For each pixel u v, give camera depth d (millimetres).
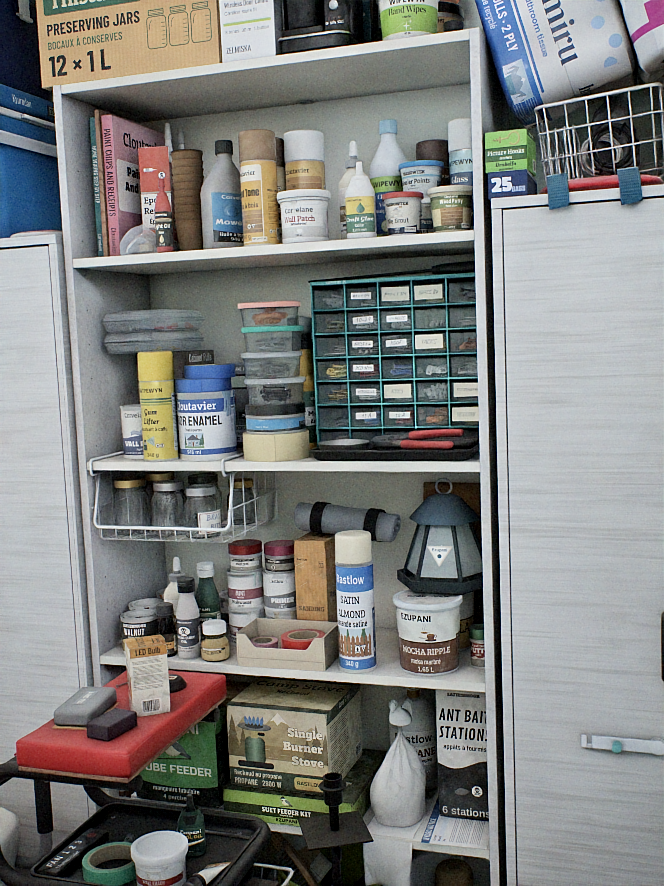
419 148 1828
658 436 1545
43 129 2026
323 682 1969
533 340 1588
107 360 1963
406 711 1843
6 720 1999
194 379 1817
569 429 1586
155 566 2142
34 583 1940
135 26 1763
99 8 1781
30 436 1904
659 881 1625
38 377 1883
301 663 1800
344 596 1765
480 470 1654
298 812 1832
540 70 1592
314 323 1861
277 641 1861
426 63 1712
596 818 1646
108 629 1963
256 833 1738
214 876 1615
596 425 1572
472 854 1739
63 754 1526
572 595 1615
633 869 1636
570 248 1554
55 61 1820
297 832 1842
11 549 1948
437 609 1720
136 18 1761
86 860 1663
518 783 1681
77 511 1900
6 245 1869
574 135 1631
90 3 1785
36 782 1840
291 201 1707
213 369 1823
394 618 2035
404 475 1993
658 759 1603
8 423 1916
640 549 1573
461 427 1793
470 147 1715
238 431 2013
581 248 1548
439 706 1825
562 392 1583
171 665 1885
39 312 1866
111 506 1975
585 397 1573
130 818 1859
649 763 1608
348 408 1855
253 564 1937
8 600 1964
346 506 2040
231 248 1749
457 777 1831
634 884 1639
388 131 1812
